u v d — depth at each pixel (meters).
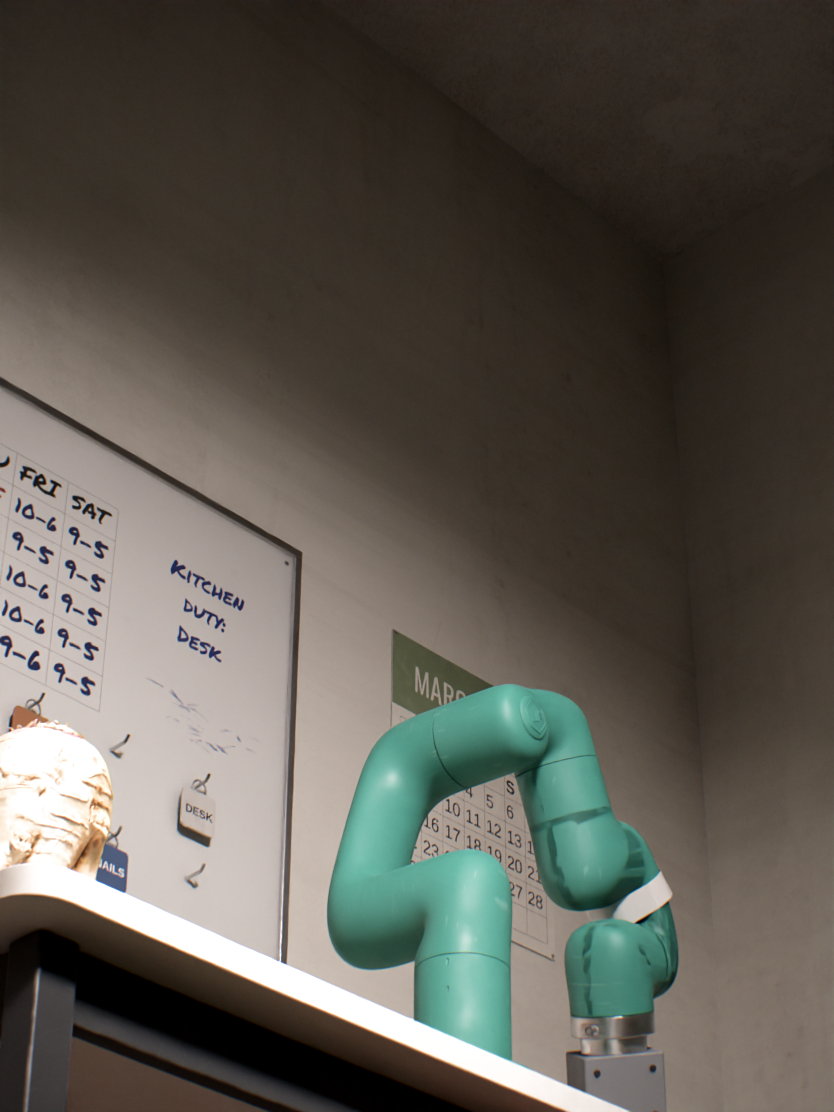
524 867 2.881
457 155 3.500
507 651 3.054
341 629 2.807
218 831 2.480
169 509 2.638
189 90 3.034
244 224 3.003
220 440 2.780
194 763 2.496
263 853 2.519
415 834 2.060
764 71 3.500
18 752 1.450
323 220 3.147
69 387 2.612
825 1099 2.887
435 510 3.063
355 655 2.806
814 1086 2.909
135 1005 1.394
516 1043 2.730
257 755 2.578
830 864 3.055
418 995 1.837
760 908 3.109
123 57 2.952
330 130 3.256
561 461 3.357
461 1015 1.802
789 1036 2.975
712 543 3.491
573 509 3.327
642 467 3.531
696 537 3.523
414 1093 1.557
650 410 3.626
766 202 3.743
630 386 3.609
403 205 3.321
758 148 3.640
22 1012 1.326
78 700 2.402
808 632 3.269
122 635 2.493
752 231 3.740
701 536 3.516
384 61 3.453
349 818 2.023
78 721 2.389
